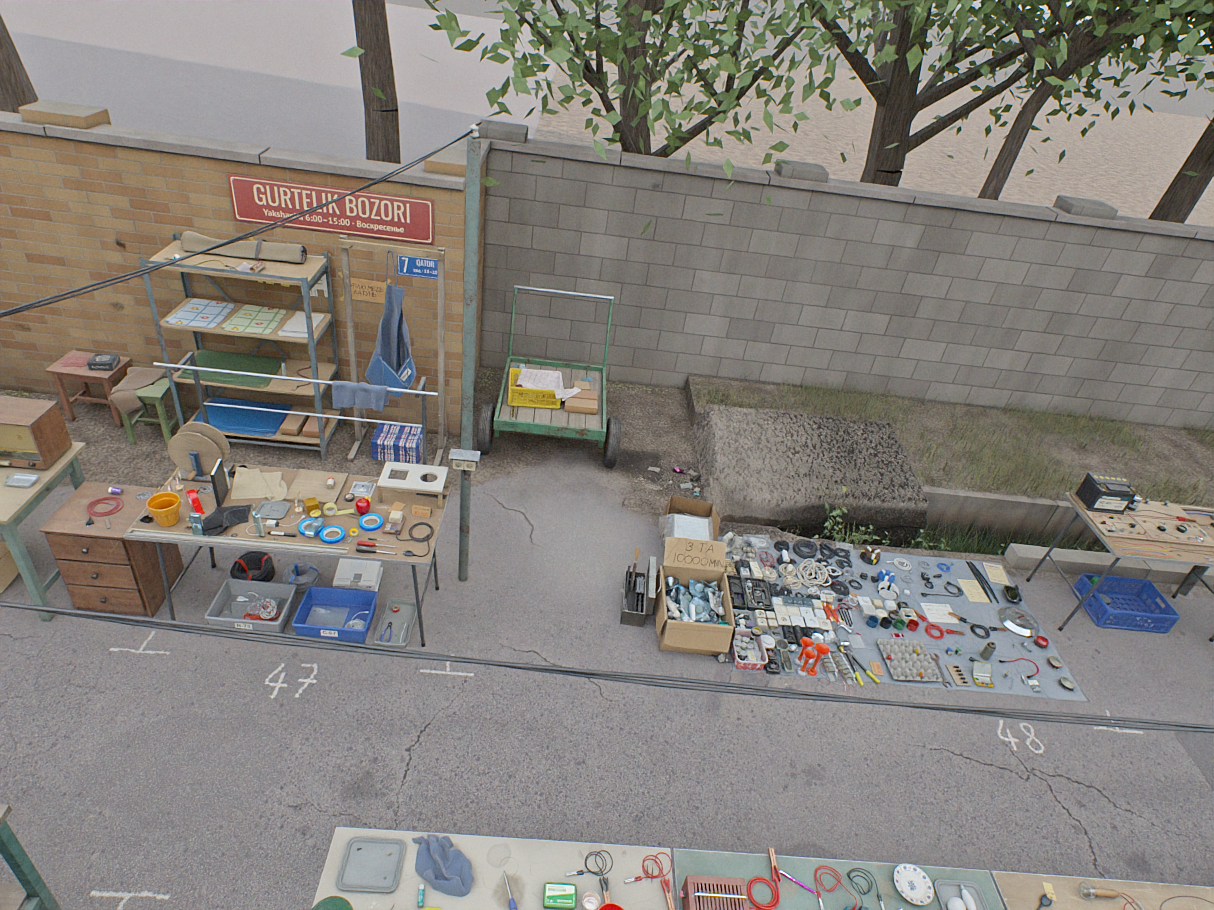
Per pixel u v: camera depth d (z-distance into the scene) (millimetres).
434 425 5830
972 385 6938
